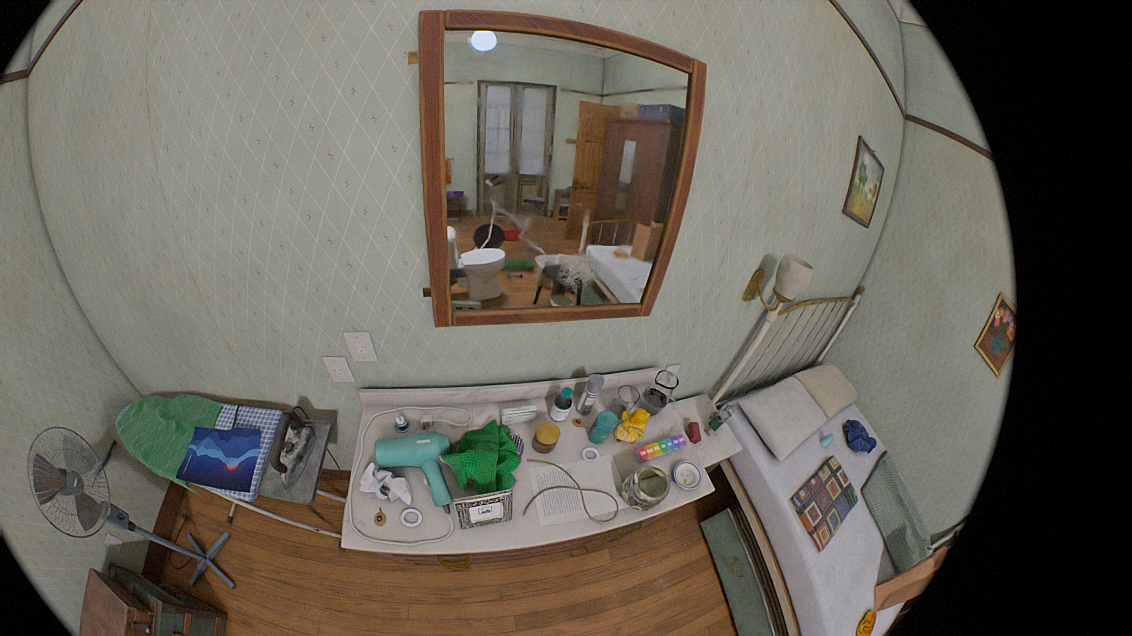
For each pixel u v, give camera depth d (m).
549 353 0.871
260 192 0.510
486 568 1.023
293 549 0.973
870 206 0.563
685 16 0.318
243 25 0.271
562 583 0.930
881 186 0.489
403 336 0.783
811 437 0.800
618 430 0.766
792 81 0.353
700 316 0.851
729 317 0.876
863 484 0.421
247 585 0.702
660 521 1.136
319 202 0.548
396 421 0.848
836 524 0.363
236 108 0.386
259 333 0.736
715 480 1.269
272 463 0.593
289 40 0.328
